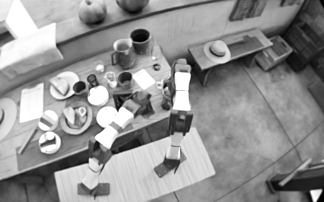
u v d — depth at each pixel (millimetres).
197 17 1515
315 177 978
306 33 2091
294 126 1889
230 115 1960
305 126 1886
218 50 1682
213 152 1772
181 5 1311
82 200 885
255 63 2314
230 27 1845
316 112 1974
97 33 1235
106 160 717
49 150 993
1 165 961
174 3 1317
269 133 1856
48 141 1019
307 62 2075
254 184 1606
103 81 1272
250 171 1671
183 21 1495
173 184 941
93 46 1326
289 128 1879
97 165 718
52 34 1160
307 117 1942
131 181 946
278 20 2106
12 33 1646
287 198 1511
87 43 1273
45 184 1576
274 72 2255
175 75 763
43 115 1098
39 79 1280
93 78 1283
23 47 1109
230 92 2096
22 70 1134
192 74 2205
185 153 1022
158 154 1019
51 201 1502
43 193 1532
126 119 740
